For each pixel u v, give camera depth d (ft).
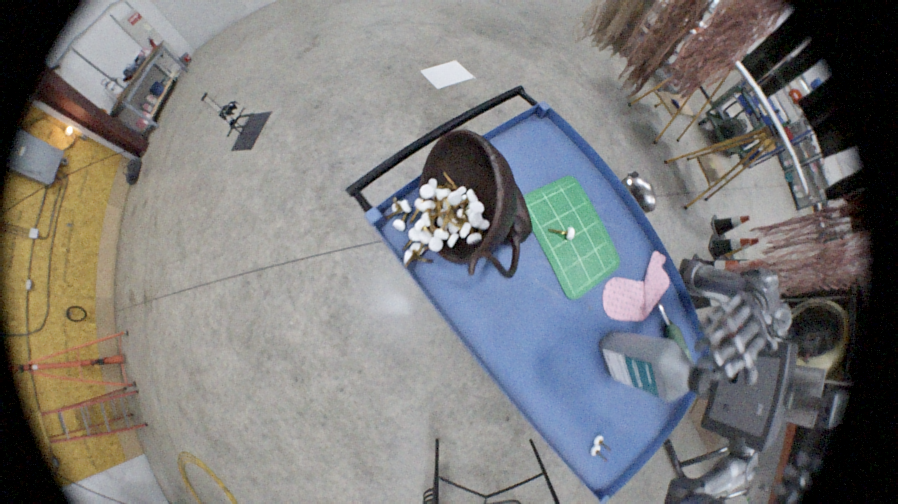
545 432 1.165
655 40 1.527
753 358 0.336
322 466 3.538
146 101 4.829
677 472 2.764
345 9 6.128
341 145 4.696
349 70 5.186
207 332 4.052
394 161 1.394
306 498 3.337
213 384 3.827
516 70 5.048
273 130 4.910
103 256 3.798
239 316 4.113
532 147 1.480
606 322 1.270
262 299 4.168
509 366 1.252
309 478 3.463
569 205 1.395
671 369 0.661
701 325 0.584
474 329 1.294
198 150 5.051
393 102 4.872
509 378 1.240
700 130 4.868
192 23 5.323
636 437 1.095
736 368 0.365
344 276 4.210
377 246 4.286
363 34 5.568
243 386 3.842
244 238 4.409
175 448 3.327
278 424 3.703
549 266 1.342
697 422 3.186
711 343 0.495
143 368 3.807
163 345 3.975
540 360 1.251
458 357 3.930
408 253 1.301
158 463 3.048
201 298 4.198
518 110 4.769
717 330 0.491
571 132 1.431
